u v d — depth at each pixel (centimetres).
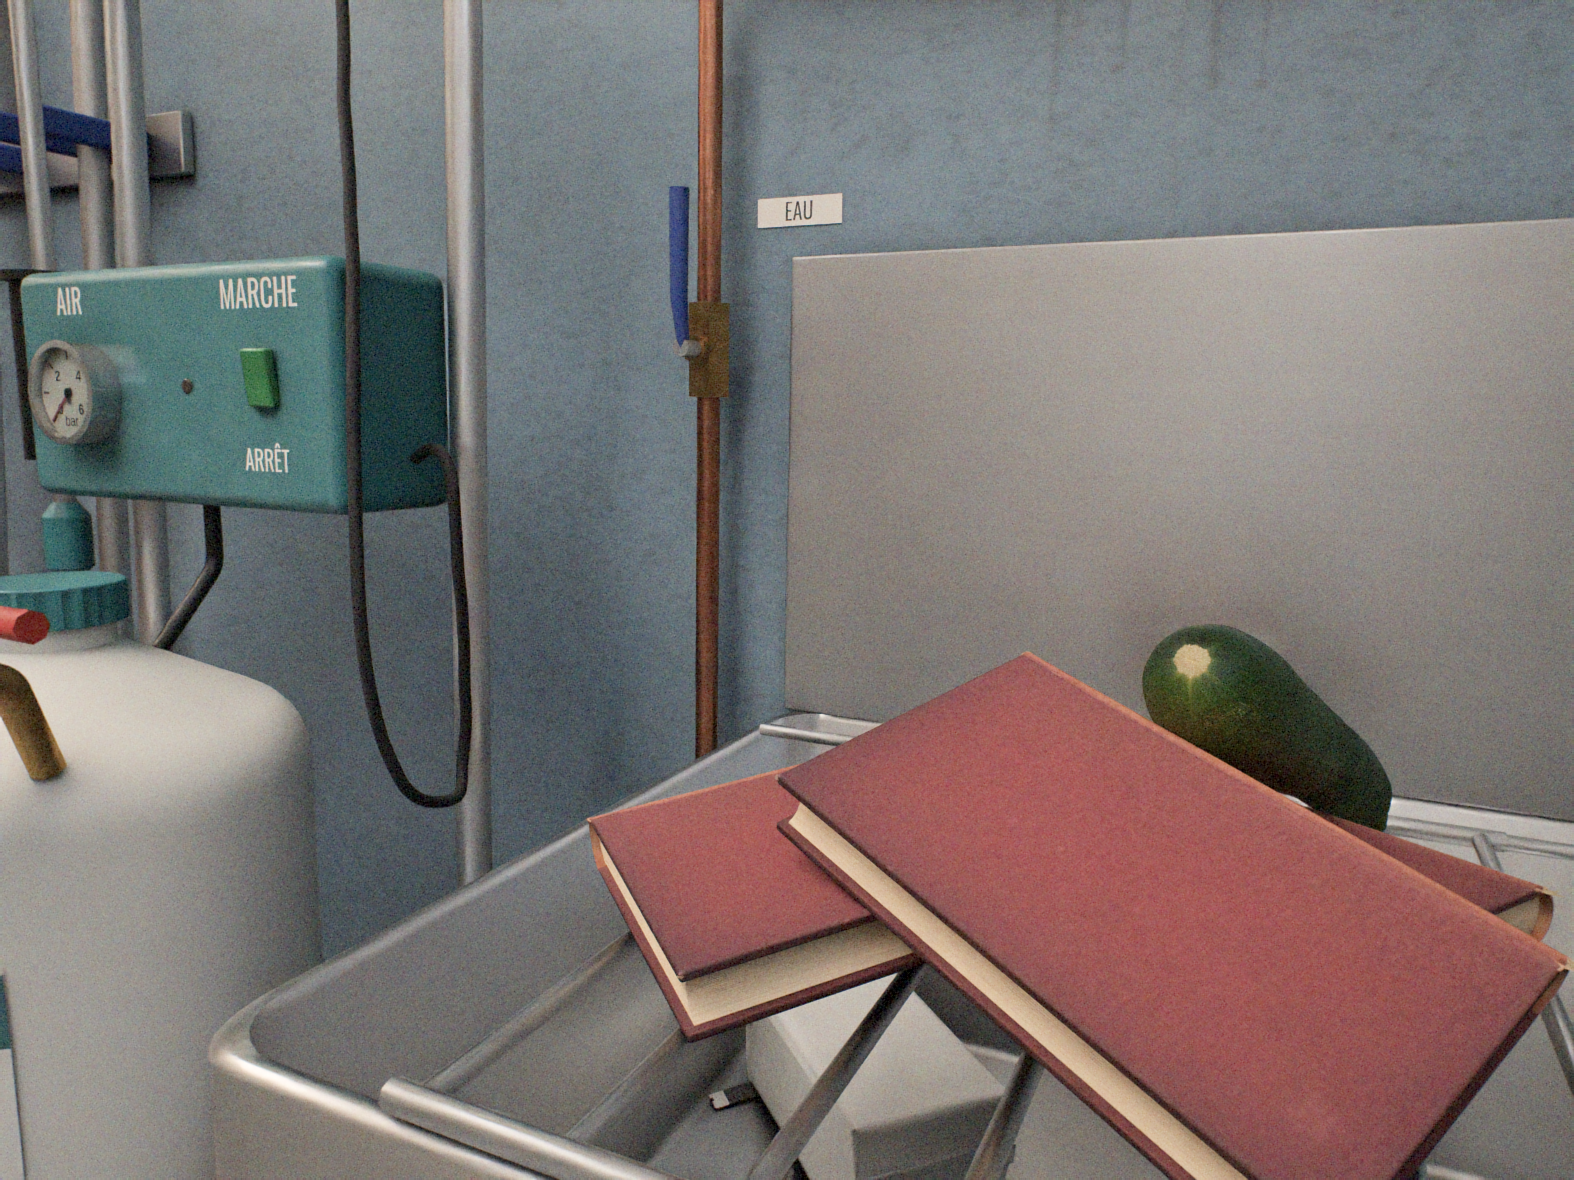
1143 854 33.5
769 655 75.5
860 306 68.0
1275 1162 24.8
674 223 65.9
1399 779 58.6
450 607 87.5
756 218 71.5
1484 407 54.7
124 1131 53.1
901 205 67.3
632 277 76.2
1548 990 31.4
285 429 59.8
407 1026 42.1
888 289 67.1
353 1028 39.6
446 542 86.7
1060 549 64.7
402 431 62.3
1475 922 31.3
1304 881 32.6
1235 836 34.3
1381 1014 28.4
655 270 75.3
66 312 66.4
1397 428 56.4
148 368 63.9
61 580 58.6
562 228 78.1
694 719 78.9
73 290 65.9
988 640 67.4
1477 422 54.9
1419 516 56.5
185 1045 54.7
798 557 72.2
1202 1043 27.6
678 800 44.4
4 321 107.4
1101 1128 63.6
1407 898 32.1
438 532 87.0
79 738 52.6
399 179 83.8
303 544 93.7
